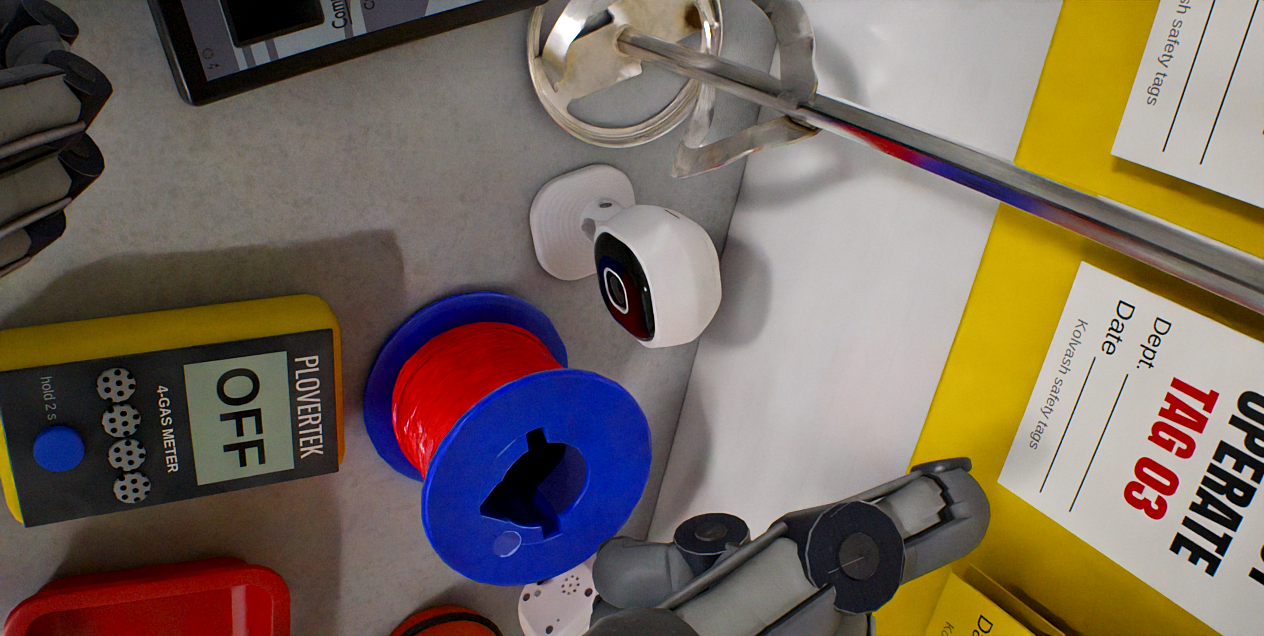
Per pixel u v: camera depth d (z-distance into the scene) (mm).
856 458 400
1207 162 239
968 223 352
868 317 395
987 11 343
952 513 148
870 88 393
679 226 357
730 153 327
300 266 370
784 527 145
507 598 495
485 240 406
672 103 423
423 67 363
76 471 321
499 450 352
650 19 399
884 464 387
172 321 334
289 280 369
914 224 374
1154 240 205
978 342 334
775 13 328
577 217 418
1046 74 309
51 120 162
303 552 422
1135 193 284
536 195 409
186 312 342
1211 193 263
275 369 345
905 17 376
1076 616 299
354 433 411
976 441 334
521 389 345
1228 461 241
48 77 162
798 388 430
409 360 401
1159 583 256
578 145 410
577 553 392
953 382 343
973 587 302
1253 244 253
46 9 179
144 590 356
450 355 390
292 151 350
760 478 451
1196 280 199
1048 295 310
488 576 373
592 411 366
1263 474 233
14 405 302
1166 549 255
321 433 366
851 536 140
